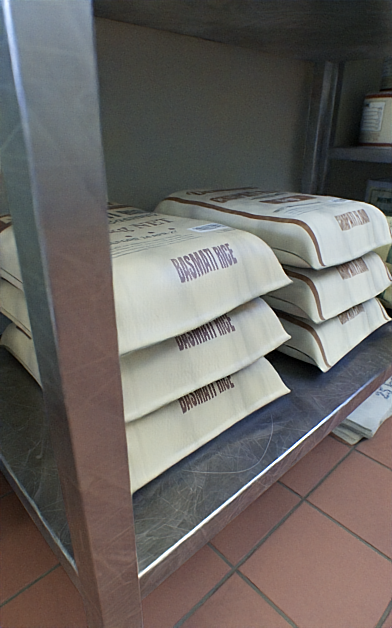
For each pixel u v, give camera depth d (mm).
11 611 580
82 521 271
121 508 285
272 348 497
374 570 640
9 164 186
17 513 732
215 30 764
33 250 194
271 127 1109
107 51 733
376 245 645
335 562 652
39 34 156
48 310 202
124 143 818
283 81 1084
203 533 386
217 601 596
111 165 814
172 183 935
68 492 275
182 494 412
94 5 615
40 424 508
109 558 294
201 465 449
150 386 394
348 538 691
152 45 790
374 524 716
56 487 418
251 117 1044
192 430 454
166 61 823
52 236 186
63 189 183
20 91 159
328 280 598
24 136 166
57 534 369
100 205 198
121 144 814
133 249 390
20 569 637
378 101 1146
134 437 412
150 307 353
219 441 484
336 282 607
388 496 772
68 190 185
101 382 235
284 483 801
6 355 663
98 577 293
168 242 418
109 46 733
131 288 347
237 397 501
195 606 592
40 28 155
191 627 564
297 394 571
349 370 629
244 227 617
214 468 445
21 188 183
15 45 152
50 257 189
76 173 185
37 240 187
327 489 788
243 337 473
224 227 489
